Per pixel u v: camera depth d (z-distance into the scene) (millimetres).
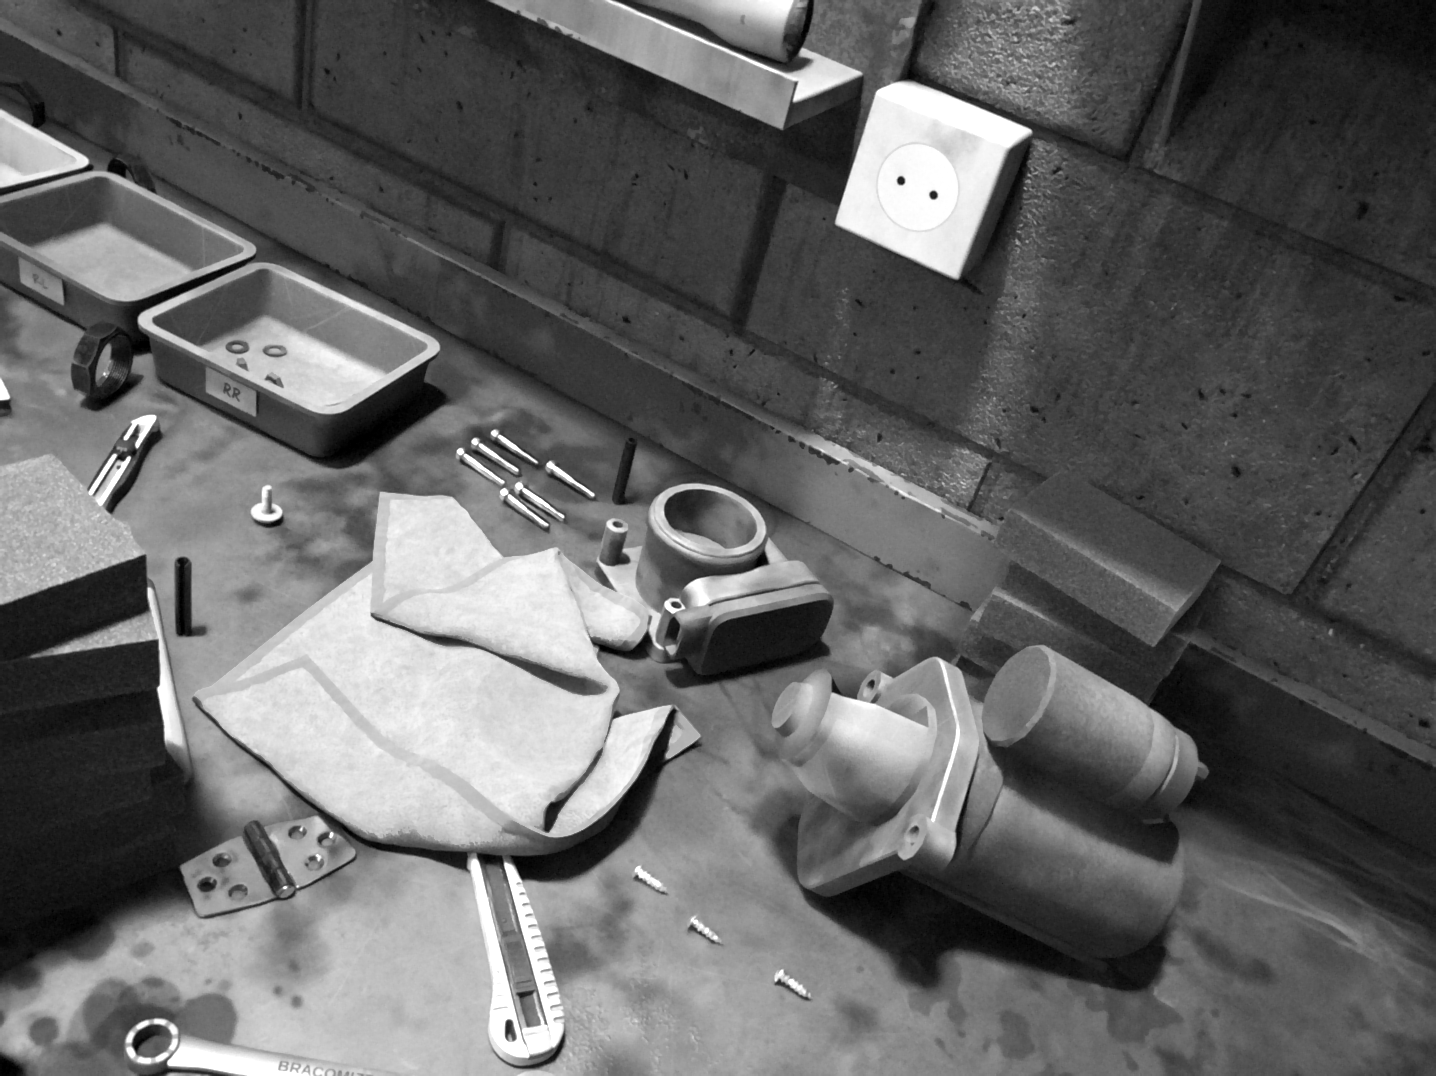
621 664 748
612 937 602
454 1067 535
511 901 593
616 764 670
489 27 857
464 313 974
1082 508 704
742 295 876
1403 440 711
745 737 726
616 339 924
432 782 612
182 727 624
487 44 863
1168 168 706
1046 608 709
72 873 537
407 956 569
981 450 841
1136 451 787
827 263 833
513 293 943
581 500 864
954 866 600
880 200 747
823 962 619
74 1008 516
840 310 843
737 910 631
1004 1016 620
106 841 545
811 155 785
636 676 743
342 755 639
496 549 803
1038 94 721
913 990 619
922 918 655
